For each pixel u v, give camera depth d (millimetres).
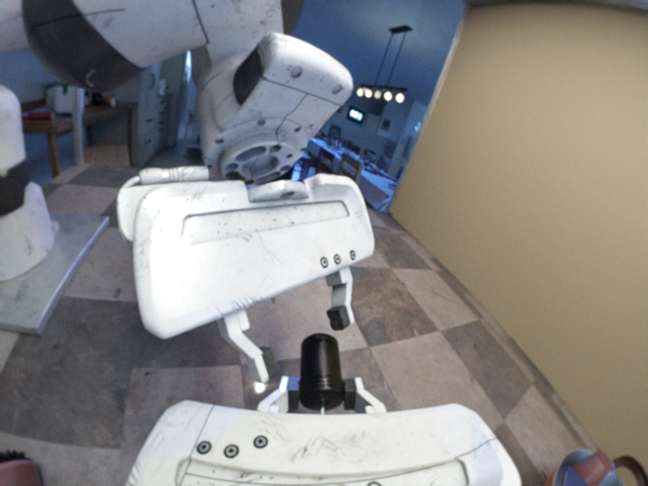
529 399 354
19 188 157
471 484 70
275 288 137
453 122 749
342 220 195
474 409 309
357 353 341
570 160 404
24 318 147
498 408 320
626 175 278
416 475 82
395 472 85
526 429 290
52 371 144
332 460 90
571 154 400
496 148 603
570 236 413
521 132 524
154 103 2388
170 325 93
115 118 1818
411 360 364
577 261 394
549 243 463
